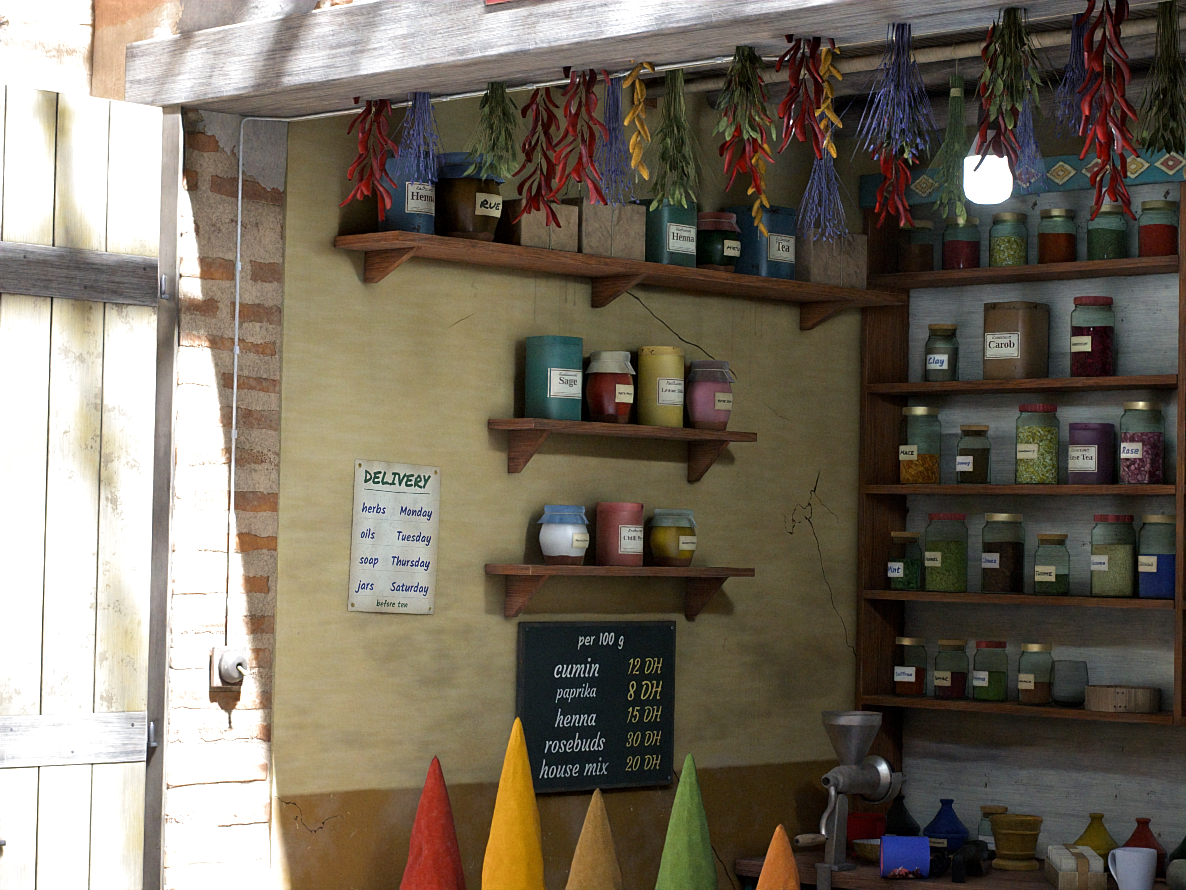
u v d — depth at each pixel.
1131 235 6.414
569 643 5.996
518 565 5.769
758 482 6.470
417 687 5.702
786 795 6.529
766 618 6.485
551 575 5.982
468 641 5.805
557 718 5.968
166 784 5.264
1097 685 6.347
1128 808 6.358
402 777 5.670
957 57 5.600
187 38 5.278
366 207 5.617
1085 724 6.447
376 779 5.619
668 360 6.081
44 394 5.037
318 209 5.527
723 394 6.195
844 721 6.214
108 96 5.475
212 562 5.340
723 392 6.200
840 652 6.677
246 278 5.406
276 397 5.457
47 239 5.045
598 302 6.058
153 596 5.287
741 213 6.276
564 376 5.843
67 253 5.072
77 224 5.090
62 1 5.463
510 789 5.376
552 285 5.993
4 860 4.966
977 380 6.696
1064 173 6.333
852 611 6.711
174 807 5.268
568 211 5.775
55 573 5.048
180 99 5.285
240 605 5.387
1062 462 6.519
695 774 5.092
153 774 5.265
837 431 6.678
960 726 6.690
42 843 5.022
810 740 6.594
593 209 5.828
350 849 5.568
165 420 5.283
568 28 4.580
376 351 5.632
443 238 5.503
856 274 6.452
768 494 6.494
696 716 6.308
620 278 6.016
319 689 5.515
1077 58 4.639
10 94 4.993
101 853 5.112
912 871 6.046
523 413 5.927
